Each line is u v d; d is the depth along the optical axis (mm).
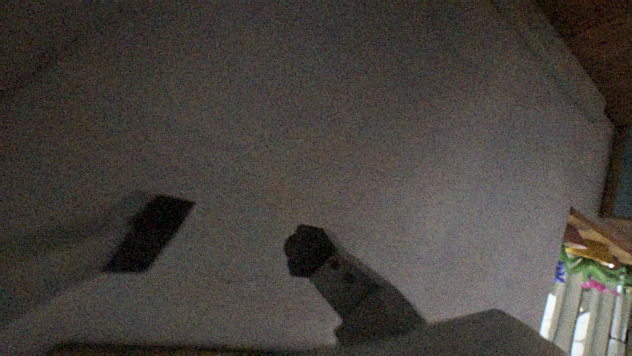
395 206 264
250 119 195
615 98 542
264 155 199
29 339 134
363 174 245
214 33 184
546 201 429
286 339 201
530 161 409
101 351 141
